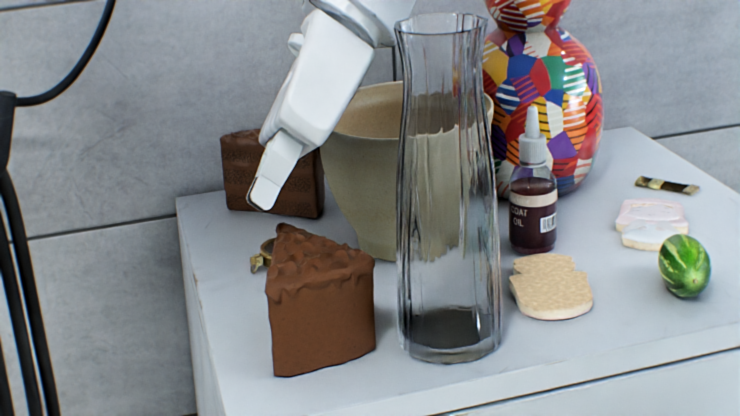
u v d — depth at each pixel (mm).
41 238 1095
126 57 1070
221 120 1115
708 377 813
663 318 819
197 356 1033
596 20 1203
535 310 824
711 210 1005
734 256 911
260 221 1044
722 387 819
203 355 922
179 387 1181
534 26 1008
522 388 768
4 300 1101
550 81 992
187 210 1082
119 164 1097
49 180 1081
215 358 803
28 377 615
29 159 1070
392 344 807
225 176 1064
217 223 1046
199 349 979
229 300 890
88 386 1151
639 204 1000
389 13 808
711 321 810
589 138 1019
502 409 768
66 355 1135
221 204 1092
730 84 1274
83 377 1147
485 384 758
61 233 1099
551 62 997
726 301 838
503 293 874
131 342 1152
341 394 746
